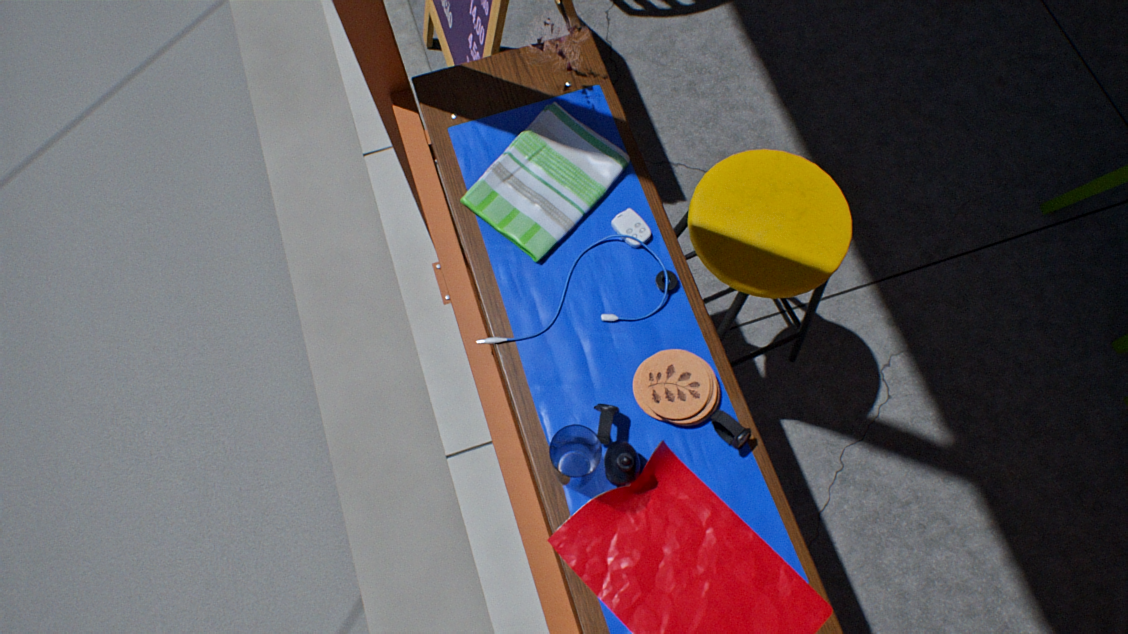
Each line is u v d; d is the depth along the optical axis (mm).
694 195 1413
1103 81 2313
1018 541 1857
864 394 1987
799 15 2409
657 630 920
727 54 2361
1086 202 2172
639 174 1139
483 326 1096
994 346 2028
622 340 1048
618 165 1118
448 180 1138
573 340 1049
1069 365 2008
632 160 1147
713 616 925
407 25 2412
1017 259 2114
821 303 2075
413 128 1211
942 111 2282
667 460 978
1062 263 2108
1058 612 1801
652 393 986
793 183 1413
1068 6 2411
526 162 1130
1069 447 1934
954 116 2275
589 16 2417
